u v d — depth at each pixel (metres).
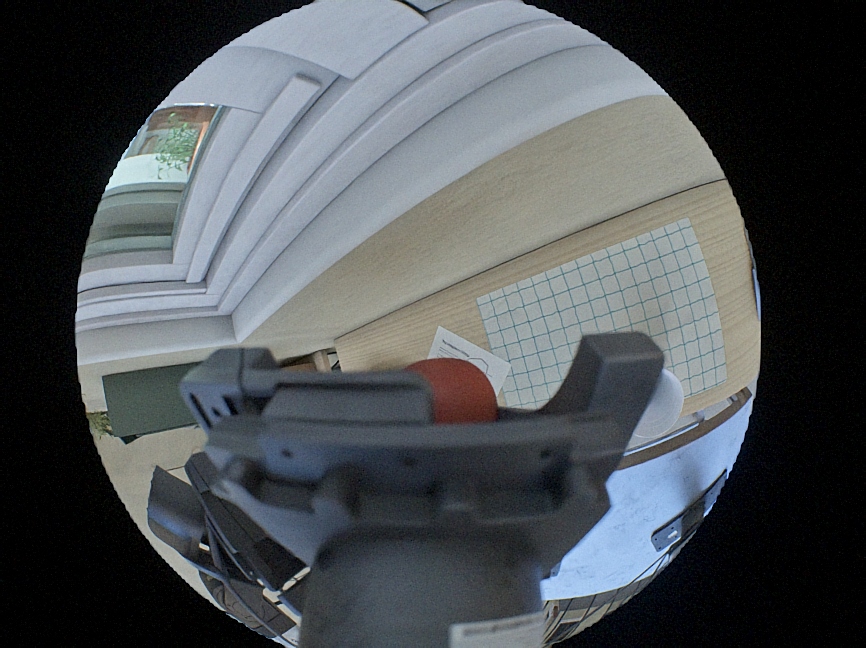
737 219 0.181
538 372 0.423
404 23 0.095
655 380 0.053
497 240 0.333
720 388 0.242
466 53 0.120
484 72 0.134
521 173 0.191
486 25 0.097
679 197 0.260
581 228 0.358
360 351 0.660
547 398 0.416
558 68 0.116
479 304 0.474
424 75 0.140
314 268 0.275
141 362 0.334
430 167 0.182
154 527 0.110
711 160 0.143
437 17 0.095
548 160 0.177
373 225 0.225
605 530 0.367
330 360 1.281
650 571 0.269
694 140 0.122
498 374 0.463
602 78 0.101
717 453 0.240
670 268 0.289
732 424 0.224
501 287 0.449
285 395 0.051
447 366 0.149
